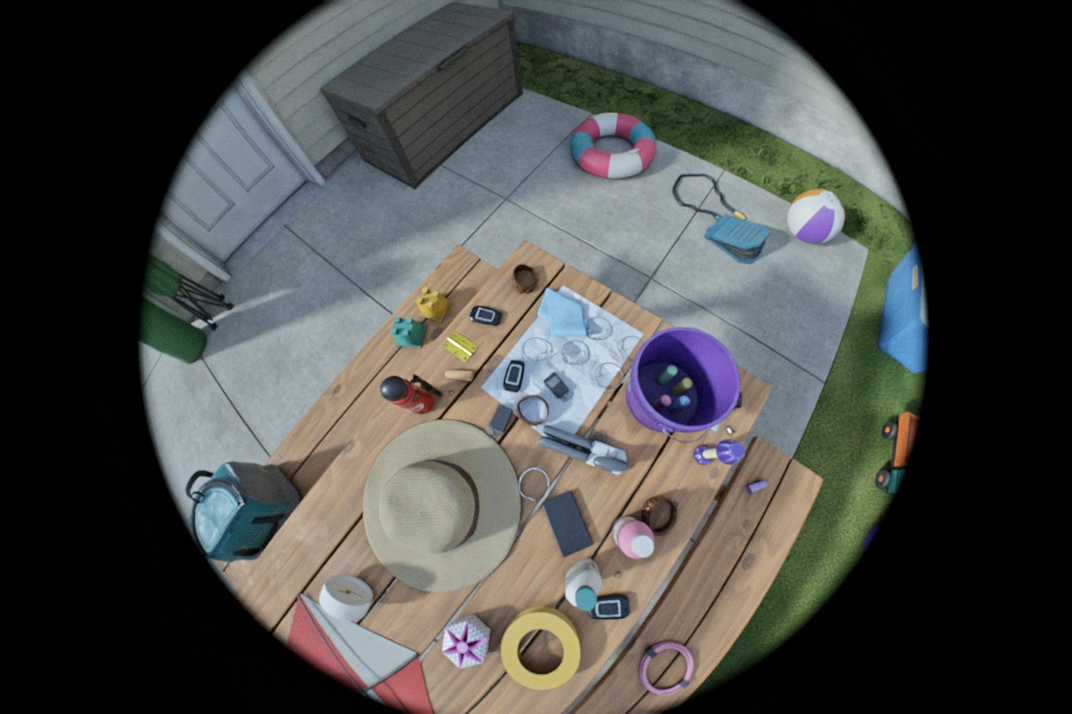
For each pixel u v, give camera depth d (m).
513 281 0.873
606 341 0.822
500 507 0.697
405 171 1.936
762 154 1.947
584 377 0.794
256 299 1.890
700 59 1.932
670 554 0.645
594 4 2.019
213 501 0.816
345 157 2.235
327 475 0.761
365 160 2.197
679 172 1.944
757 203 1.820
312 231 2.038
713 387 0.672
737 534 0.893
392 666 0.598
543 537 0.679
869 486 1.242
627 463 0.671
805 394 1.423
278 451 1.097
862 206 1.771
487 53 1.887
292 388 1.656
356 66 1.747
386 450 0.769
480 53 1.849
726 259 1.705
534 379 0.803
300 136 1.891
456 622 0.603
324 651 0.611
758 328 1.556
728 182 1.890
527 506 0.704
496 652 0.604
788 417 1.396
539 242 1.841
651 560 0.644
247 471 0.914
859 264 1.628
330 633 0.627
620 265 1.745
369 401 1.136
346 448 0.781
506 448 0.752
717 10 1.604
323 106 1.893
